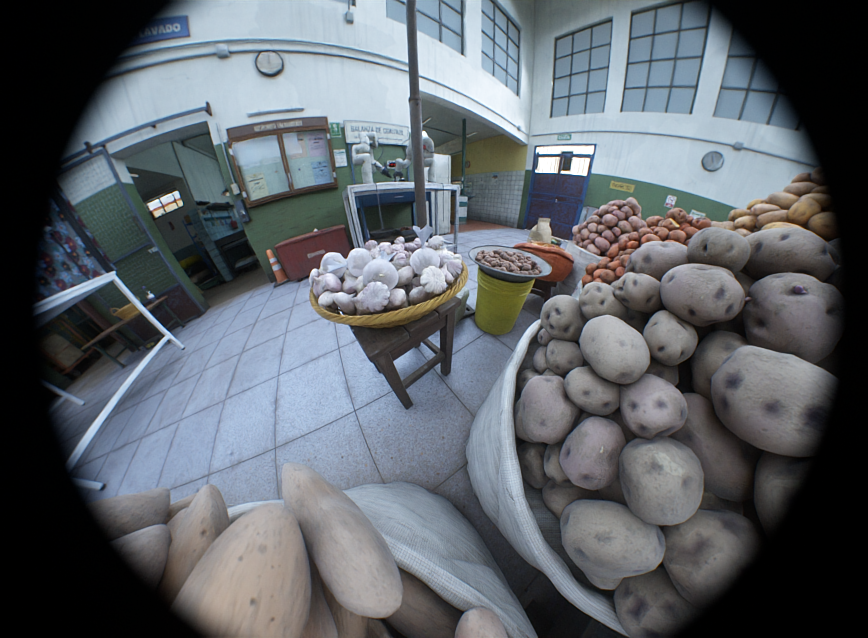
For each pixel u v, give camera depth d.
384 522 0.086
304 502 0.051
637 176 1.474
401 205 2.226
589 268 0.429
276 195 1.127
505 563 0.144
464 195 3.886
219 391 0.434
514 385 0.186
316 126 0.977
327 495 0.061
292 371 0.631
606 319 0.105
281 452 0.336
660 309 0.085
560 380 0.130
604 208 0.630
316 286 0.270
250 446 0.309
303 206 1.436
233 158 0.643
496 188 4.318
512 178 3.740
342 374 0.654
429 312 0.361
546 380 0.138
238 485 0.189
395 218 2.289
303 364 0.674
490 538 0.204
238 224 2.266
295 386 0.569
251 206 1.009
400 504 0.134
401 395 0.457
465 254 2.016
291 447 0.361
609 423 0.076
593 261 0.698
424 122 2.719
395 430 0.478
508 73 1.535
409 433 0.472
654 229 0.230
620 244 0.333
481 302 0.806
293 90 0.626
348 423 0.480
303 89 0.673
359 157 0.981
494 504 0.129
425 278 0.252
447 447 0.434
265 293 1.347
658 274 0.084
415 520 0.105
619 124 1.215
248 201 0.955
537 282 0.902
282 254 1.269
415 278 0.332
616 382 0.082
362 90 0.985
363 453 0.401
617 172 1.737
